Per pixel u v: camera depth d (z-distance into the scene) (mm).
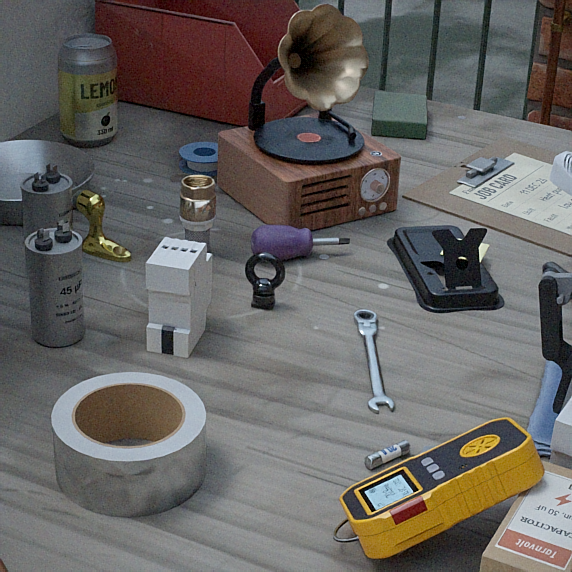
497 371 1050
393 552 805
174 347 1044
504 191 1355
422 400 1008
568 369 870
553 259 1231
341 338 1085
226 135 1307
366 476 919
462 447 848
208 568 825
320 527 867
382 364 1052
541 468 819
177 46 1472
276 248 1182
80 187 1249
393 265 1204
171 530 856
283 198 1226
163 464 853
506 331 1107
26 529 848
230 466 922
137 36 1490
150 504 864
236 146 1284
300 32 1194
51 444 934
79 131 1399
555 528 788
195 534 854
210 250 1214
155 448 856
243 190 1290
